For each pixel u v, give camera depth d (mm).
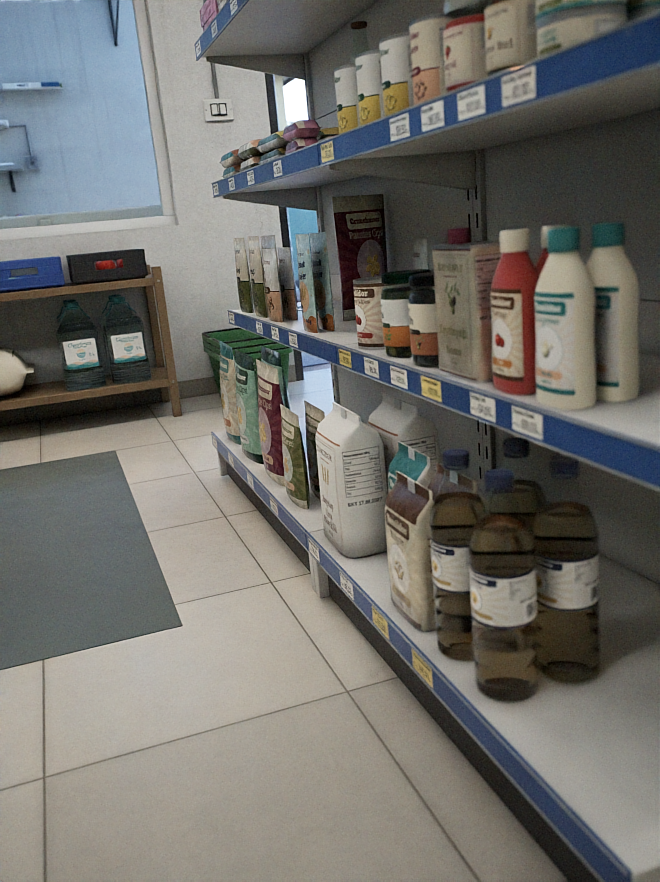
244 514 2092
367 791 1041
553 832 875
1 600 1710
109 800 1070
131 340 3191
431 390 1125
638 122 1090
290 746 1144
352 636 1429
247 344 3200
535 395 958
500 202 1440
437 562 1032
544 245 964
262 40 2024
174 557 1855
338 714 1207
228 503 2188
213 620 1536
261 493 1864
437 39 1032
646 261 1120
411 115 1045
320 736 1160
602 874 742
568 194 1256
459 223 1591
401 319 1275
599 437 787
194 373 3645
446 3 964
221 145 3470
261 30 1921
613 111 1022
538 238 1350
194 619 1547
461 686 1001
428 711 1167
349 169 1403
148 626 1533
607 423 812
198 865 946
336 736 1157
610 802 789
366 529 1395
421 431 1389
